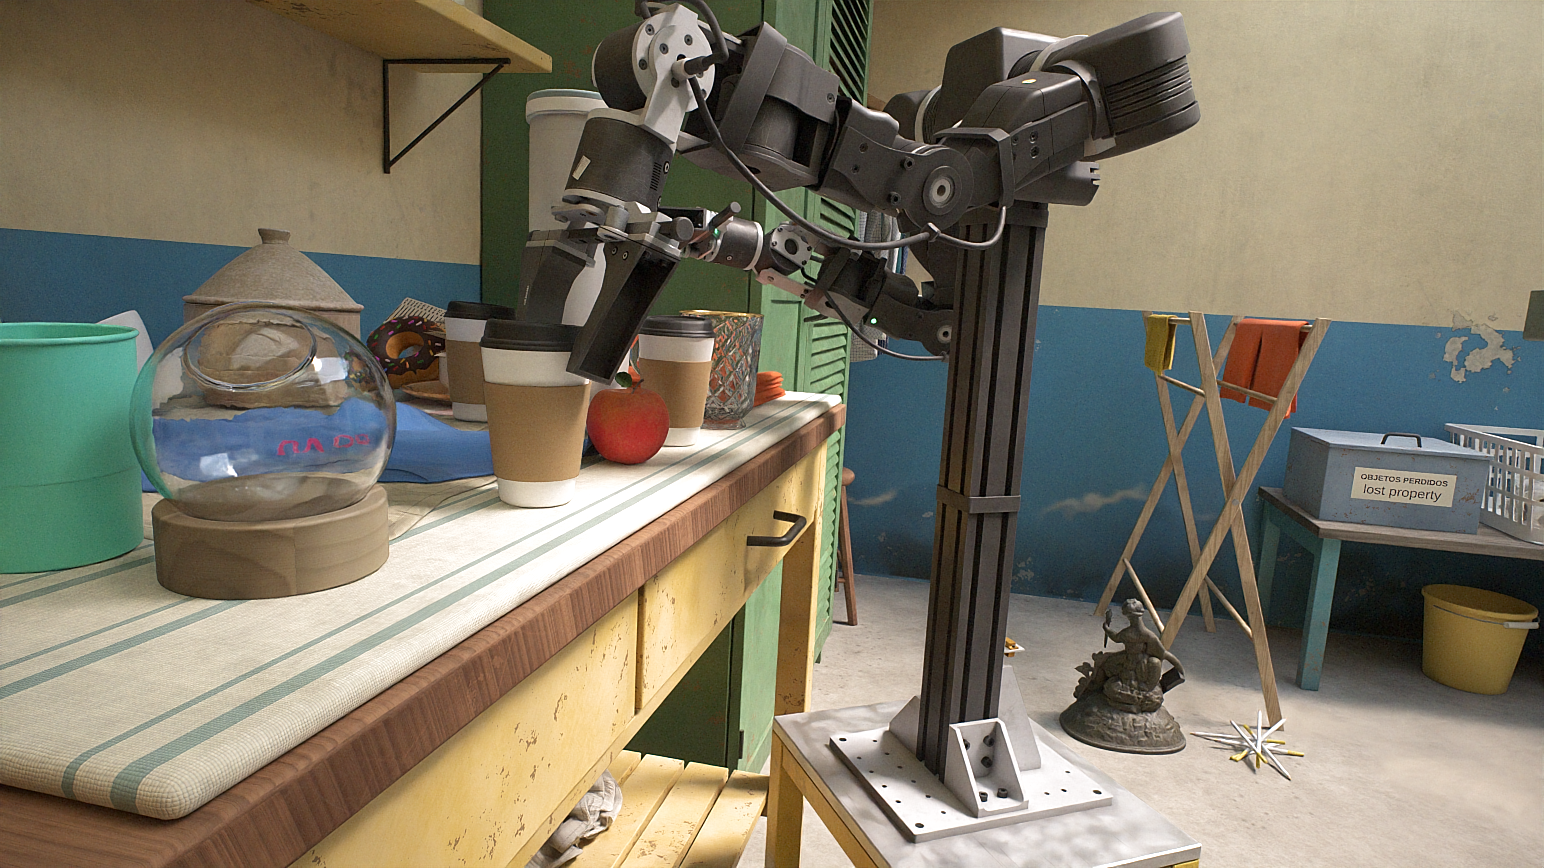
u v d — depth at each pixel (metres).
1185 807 1.824
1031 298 0.887
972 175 0.650
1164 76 0.693
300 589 0.365
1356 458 2.411
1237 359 2.601
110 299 0.866
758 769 1.667
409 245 1.299
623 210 0.498
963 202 0.656
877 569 3.234
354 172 1.175
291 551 0.360
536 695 0.449
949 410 0.934
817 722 1.093
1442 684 2.534
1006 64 0.810
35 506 0.368
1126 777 1.929
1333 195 2.739
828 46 1.704
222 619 0.336
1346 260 2.756
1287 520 2.693
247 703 0.273
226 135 0.978
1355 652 2.746
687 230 0.482
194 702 0.272
